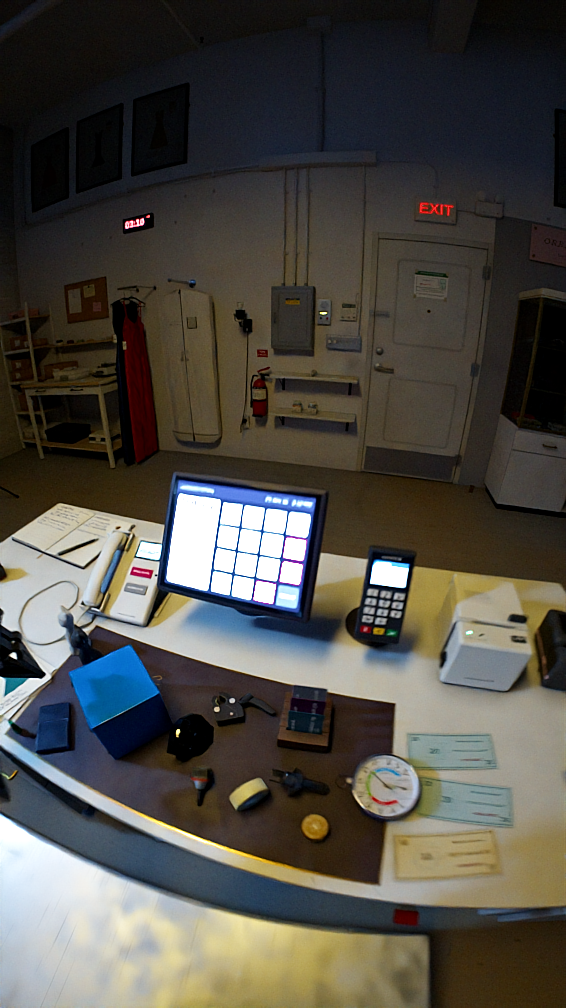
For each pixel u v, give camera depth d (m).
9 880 0.292
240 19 1.502
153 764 0.446
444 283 2.403
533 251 2.043
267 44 1.723
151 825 0.360
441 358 2.680
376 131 1.961
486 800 0.374
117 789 0.401
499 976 0.375
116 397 3.703
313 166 2.202
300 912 0.606
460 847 0.320
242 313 2.746
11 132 2.415
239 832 0.363
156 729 0.481
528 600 0.759
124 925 0.278
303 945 0.273
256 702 0.548
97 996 0.185
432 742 0.477
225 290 2.897
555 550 2.134
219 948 0.266
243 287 2.848
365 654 0.657
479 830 0.335
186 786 0.420
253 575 0.605
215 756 0.468
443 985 0.389
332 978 0.230
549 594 0.770
